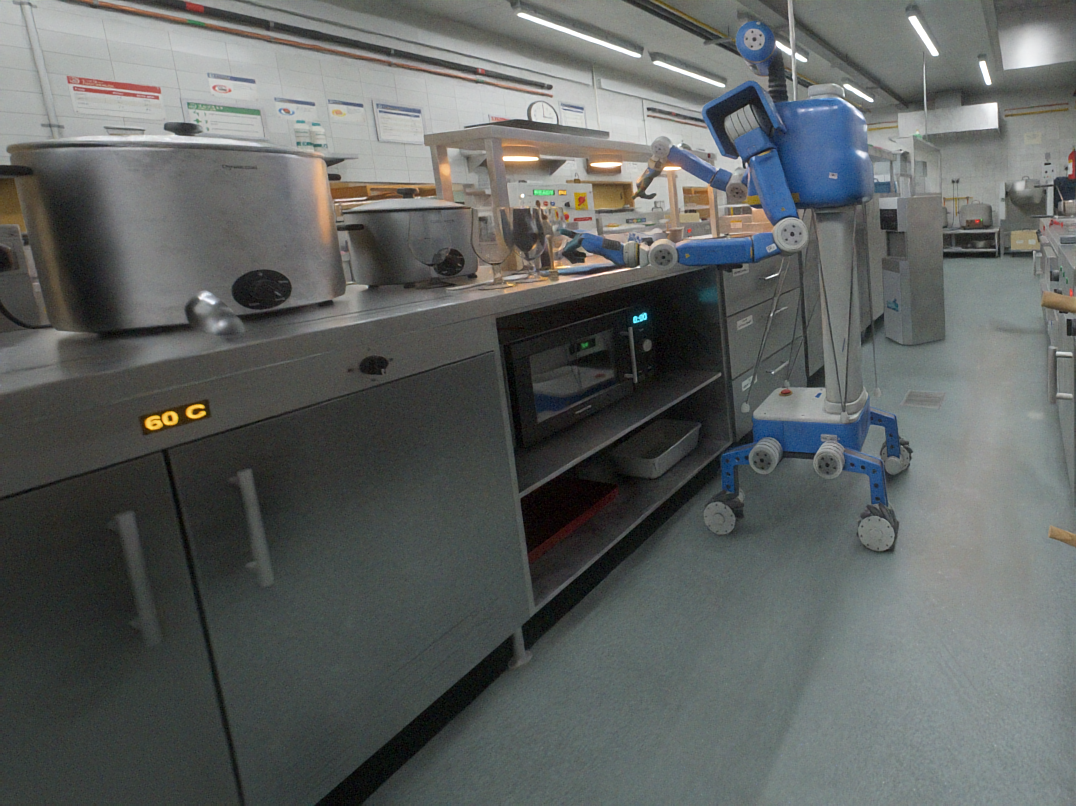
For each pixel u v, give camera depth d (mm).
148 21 2564
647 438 1788
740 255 1244
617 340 1540
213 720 655
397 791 867
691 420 1866
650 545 1470
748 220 2590
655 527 1552
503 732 957
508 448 1040
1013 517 1511
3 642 521
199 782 643
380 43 3491
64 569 555
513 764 900
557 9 3833
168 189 775
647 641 1142
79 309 748
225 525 667
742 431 1864
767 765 877
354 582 794
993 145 8005
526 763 900
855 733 922
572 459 1210
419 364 883
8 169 709
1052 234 2256
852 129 1377
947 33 4879
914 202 3225
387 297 1039
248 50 2894
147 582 582
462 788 866
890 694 991
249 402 689
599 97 5297
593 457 1741
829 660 1072
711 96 7106
